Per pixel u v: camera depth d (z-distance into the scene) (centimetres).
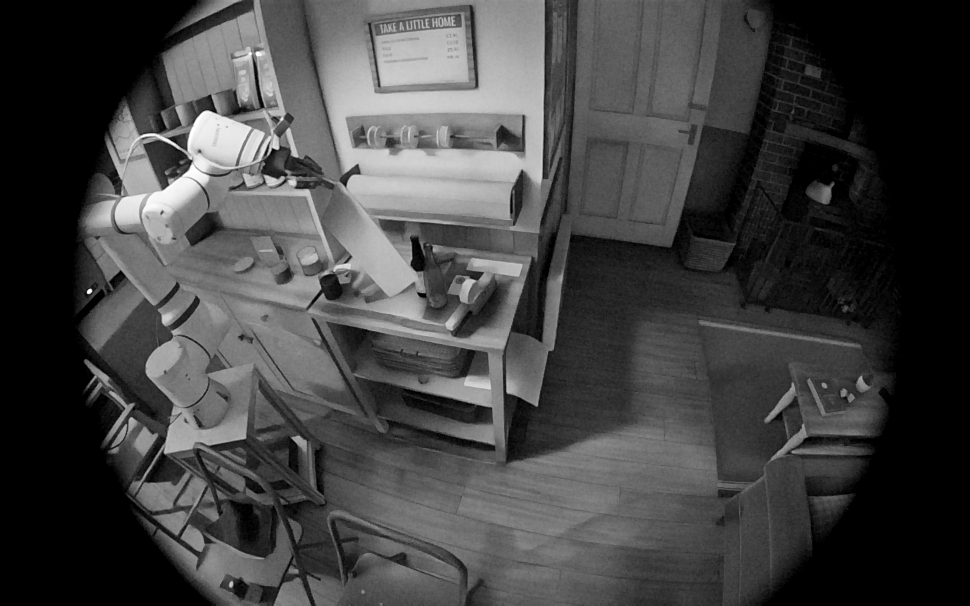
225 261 146.6
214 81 112.0
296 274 135.6
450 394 135.5
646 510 144.2
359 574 94.3
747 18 165.8
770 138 200.7
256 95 100.8
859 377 127.9
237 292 129.6
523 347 150.8
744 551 97.1
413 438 178.5
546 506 150.3
